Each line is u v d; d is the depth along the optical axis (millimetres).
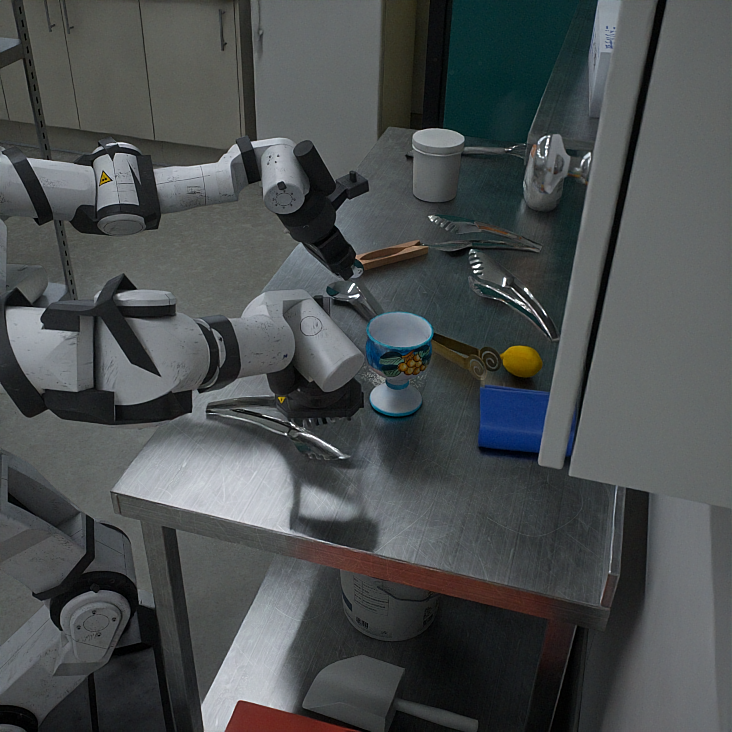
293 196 1388
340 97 3735
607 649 1424
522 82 2577
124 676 1775
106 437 2671
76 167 1362
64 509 1463
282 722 1272
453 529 1208
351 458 1322
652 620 1019
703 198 448
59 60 4138
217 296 3361
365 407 1424
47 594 1414
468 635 1861
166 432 1361
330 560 1201
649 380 516
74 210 1360
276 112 3856
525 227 1971
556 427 554
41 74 4207
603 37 953
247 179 1463
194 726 1579
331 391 1127
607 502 1258
